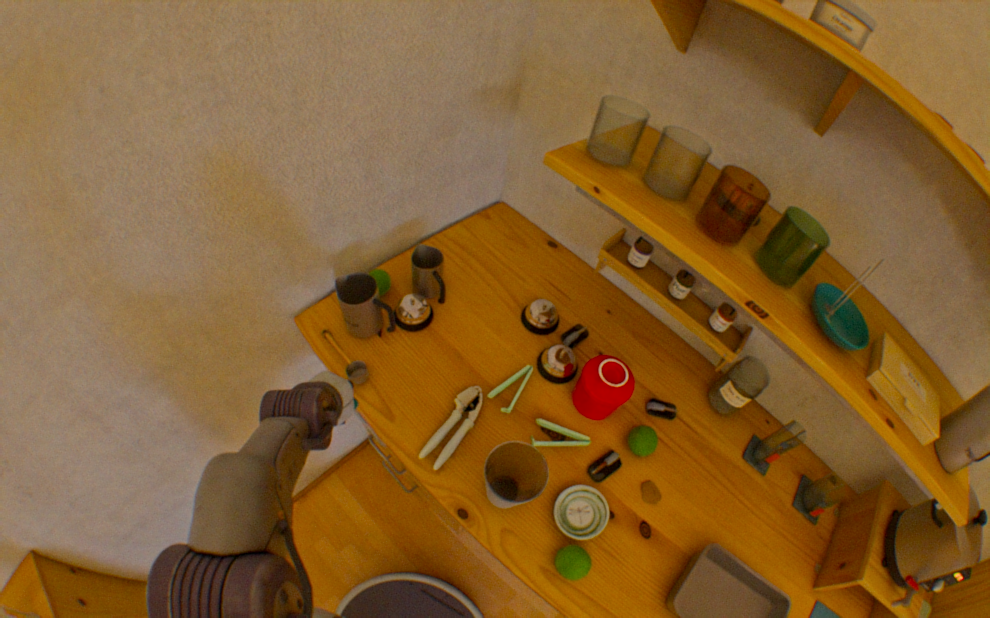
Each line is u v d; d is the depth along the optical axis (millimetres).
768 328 429
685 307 786
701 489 682
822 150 486
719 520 646
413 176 770
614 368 701
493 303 851
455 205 951
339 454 1301
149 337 442
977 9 152
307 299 744
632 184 516
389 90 574
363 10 424
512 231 1004
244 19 298
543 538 581
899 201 428
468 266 901
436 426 662
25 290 183
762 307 423
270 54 366
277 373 791
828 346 412
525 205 1032
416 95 626
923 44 266
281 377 811
